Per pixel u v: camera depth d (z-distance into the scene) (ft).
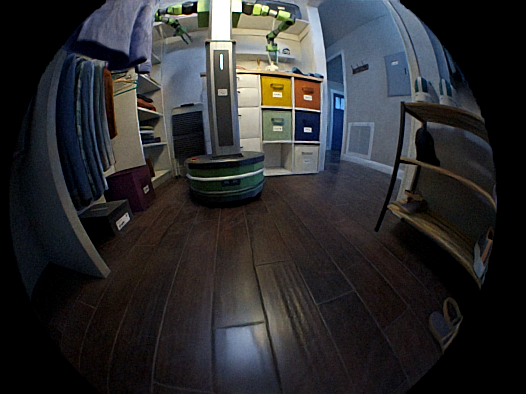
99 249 1.376
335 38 4.636
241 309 0.933
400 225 1.627
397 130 3.835
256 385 0.425
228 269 1.309
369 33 2.702
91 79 0.738
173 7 1.142
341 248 1.444
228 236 1.790
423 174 1.306
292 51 3.730
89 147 1.112
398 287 0.813
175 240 1.709
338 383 0.337
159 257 1.412
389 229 1.598
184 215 2.318
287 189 3.250
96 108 1.083
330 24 3.547
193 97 4.088
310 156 4.227
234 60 1.773
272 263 1.361
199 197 2.612
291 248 1.539
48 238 0.643
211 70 1.736
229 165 2.191
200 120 4.249
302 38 3.281
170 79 3.628
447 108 0.371
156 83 3.359
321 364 0.494
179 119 4.122
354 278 1.057
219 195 2.416
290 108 3.509
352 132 6.543
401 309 0.620
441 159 0.934
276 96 3.351
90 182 1.103
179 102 4.067
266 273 1.252
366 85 4.582
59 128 0.546
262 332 0.761
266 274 1.241
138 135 2.829
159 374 0.393
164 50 3.036
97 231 1.604
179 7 1.183
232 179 2.313
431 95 0.539
